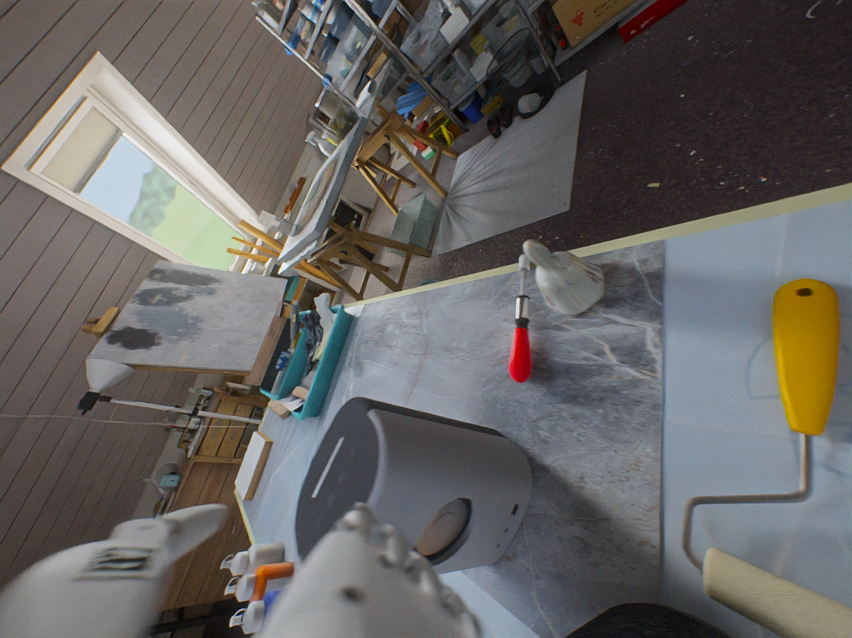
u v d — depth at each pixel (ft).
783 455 0.763
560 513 1.080
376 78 6.976
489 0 5.507
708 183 3.251
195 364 5.984
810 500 0.709
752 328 0.892
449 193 7.579
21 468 5.741
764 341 0.863
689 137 3.589
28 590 0.176
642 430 0.993
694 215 3.237
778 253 0.910
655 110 4.071
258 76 9.062
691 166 3.449
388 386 2.208
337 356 3.054
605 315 1.223
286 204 11.228
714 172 3.247
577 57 5.770
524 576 1.091
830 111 2.723
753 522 0.759
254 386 9.913
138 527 0.274
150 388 7.840
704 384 0.925
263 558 2.323
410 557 0.509
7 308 5.145
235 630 7.441
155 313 6.379
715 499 0.784
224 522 7.552
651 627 0.599
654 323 1.082
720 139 3.325
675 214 3.385
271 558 2.355
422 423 0.960
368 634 0.177
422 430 0.908
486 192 6.348
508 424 1.366
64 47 5.157
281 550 2.435
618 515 0.957
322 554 0.258
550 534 1.079
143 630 0.182
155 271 7.027
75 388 6.297
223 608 8.440
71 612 0.168
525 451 1.260
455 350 1.814
